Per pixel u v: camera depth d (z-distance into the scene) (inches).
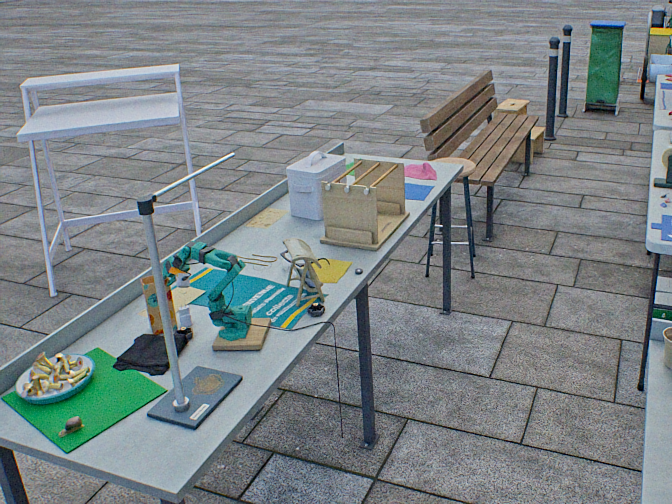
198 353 77.56
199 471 61.01
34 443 64.03
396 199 112.35
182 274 75.54
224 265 75.52
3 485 71.21
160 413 67.06
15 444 64.38
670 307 115.30
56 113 162.12
